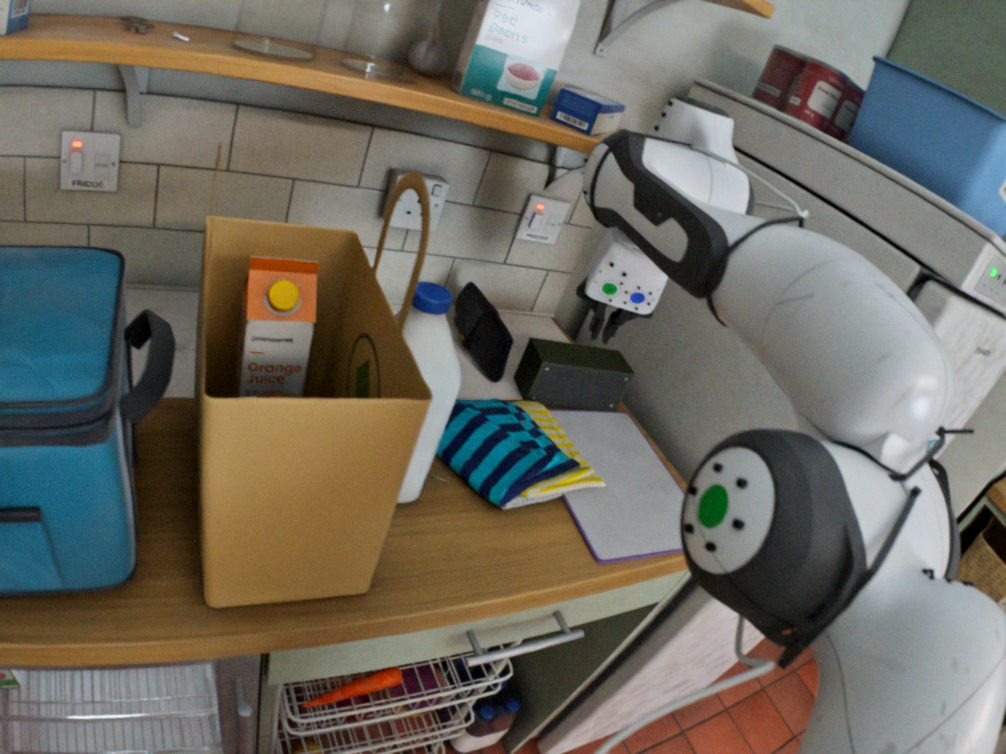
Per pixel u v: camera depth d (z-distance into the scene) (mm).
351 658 600
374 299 535
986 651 188
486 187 946
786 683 1685
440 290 566
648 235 471
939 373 275
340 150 811
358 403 387
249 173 779
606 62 882
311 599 516
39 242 692
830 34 991
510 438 761
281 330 543
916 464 284
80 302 380
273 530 434
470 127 875
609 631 983
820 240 367
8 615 374
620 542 713
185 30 568
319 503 435
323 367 698
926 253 582
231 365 643
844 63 1053
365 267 564
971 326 623
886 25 1020
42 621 387
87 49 419
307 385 706
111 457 361
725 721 1508
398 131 828
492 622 670
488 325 914
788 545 247
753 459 278
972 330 634
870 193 644
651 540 734
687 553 303
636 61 899
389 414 405
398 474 447
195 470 586
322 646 559
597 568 670
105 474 359
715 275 397
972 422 1449
